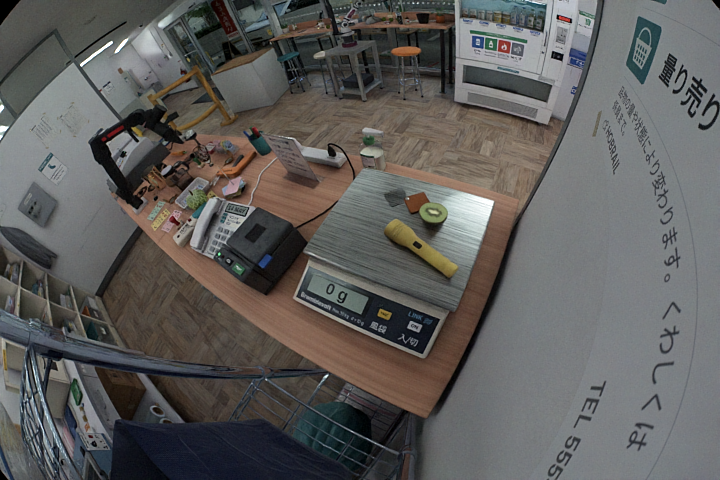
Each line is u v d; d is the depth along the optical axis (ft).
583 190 0.726
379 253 1.741
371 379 1.625
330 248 1.826
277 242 1.892
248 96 9.714
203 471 0.495
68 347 0.359
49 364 0.295
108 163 2.370
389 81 9.466
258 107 10.333
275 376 1.519
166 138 2.584
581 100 0.872
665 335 0.180
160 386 4.525
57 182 3.885
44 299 3.219
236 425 0.956
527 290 1.043
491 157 6.296
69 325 3.842
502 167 6.062
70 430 1.409
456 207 1.822
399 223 1.668
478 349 1.452
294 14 18.516
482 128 6.976
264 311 2.015
